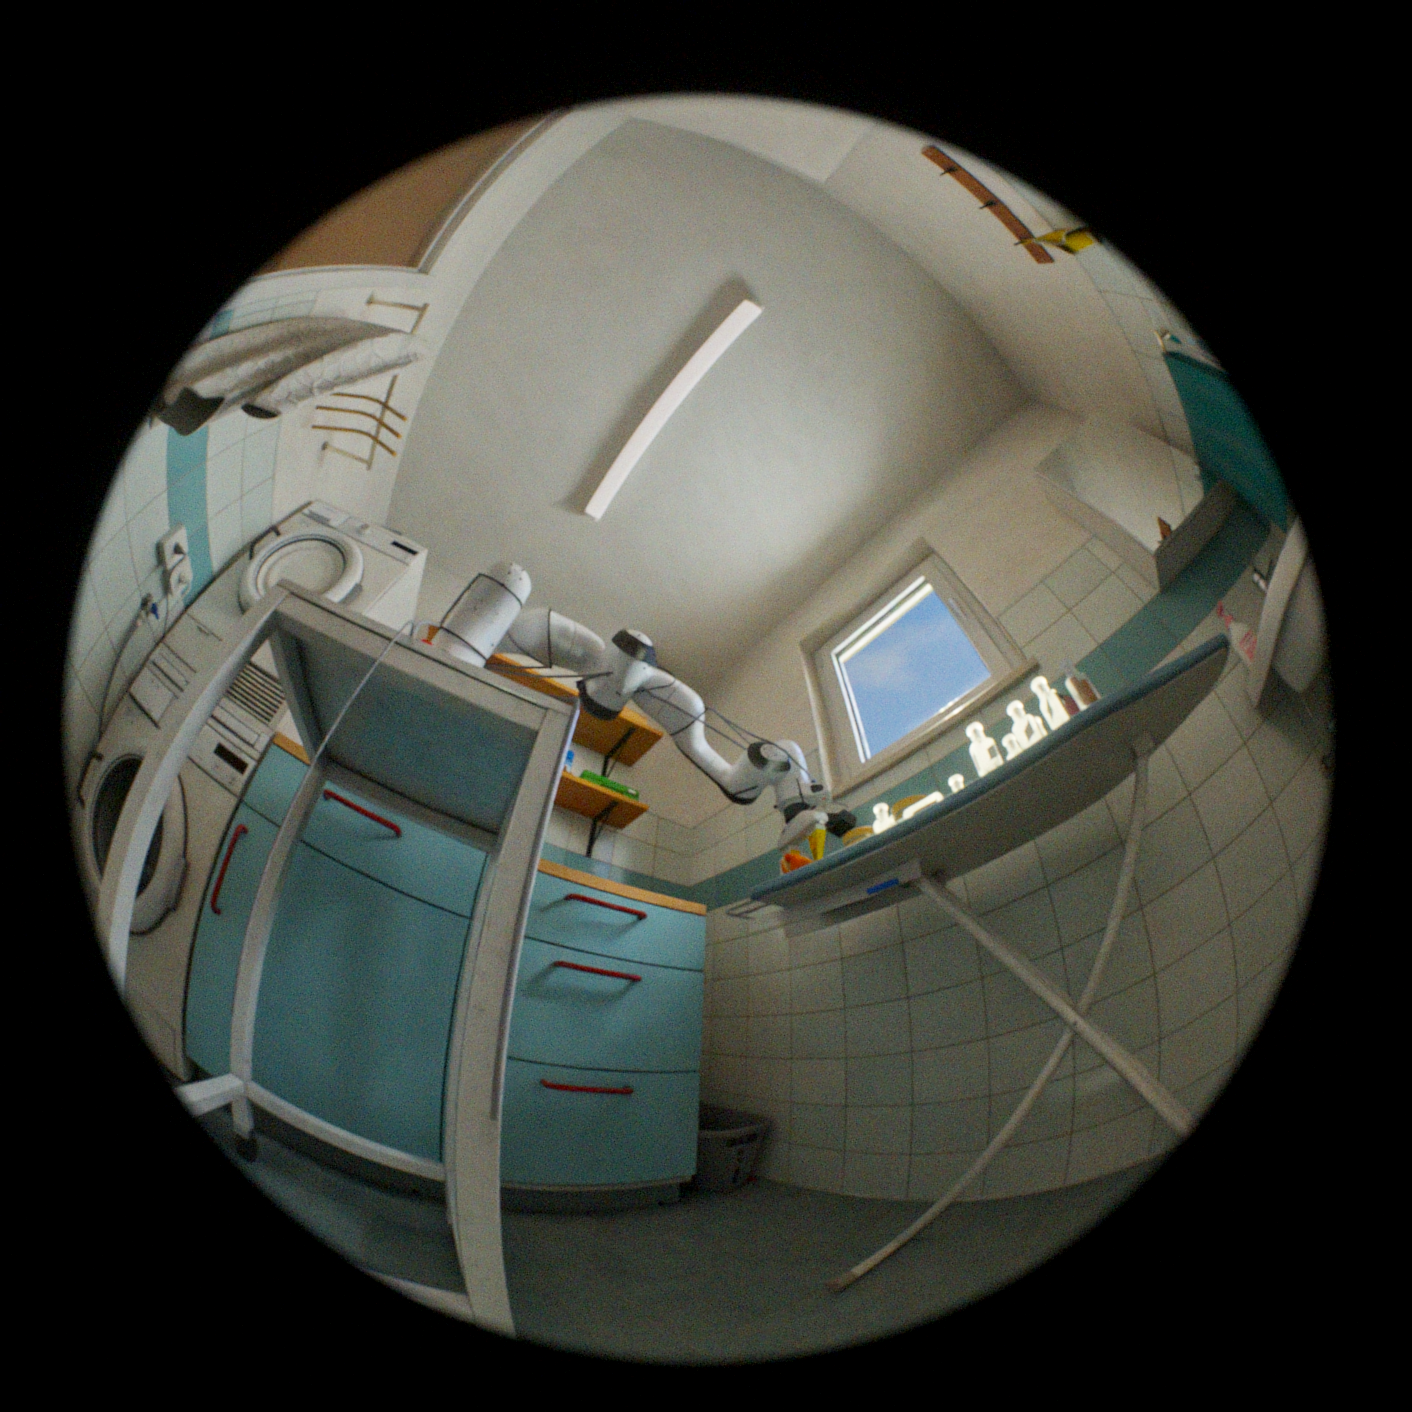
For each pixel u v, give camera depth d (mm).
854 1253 204
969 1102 458
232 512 445
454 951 628
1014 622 906
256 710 535
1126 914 404
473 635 621
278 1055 237
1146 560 463
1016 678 839
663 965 890
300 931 426
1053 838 633
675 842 1869
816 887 748
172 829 247
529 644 782
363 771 572
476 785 567
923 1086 572
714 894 1598
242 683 544
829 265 709
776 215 536
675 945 941
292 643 330
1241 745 233
